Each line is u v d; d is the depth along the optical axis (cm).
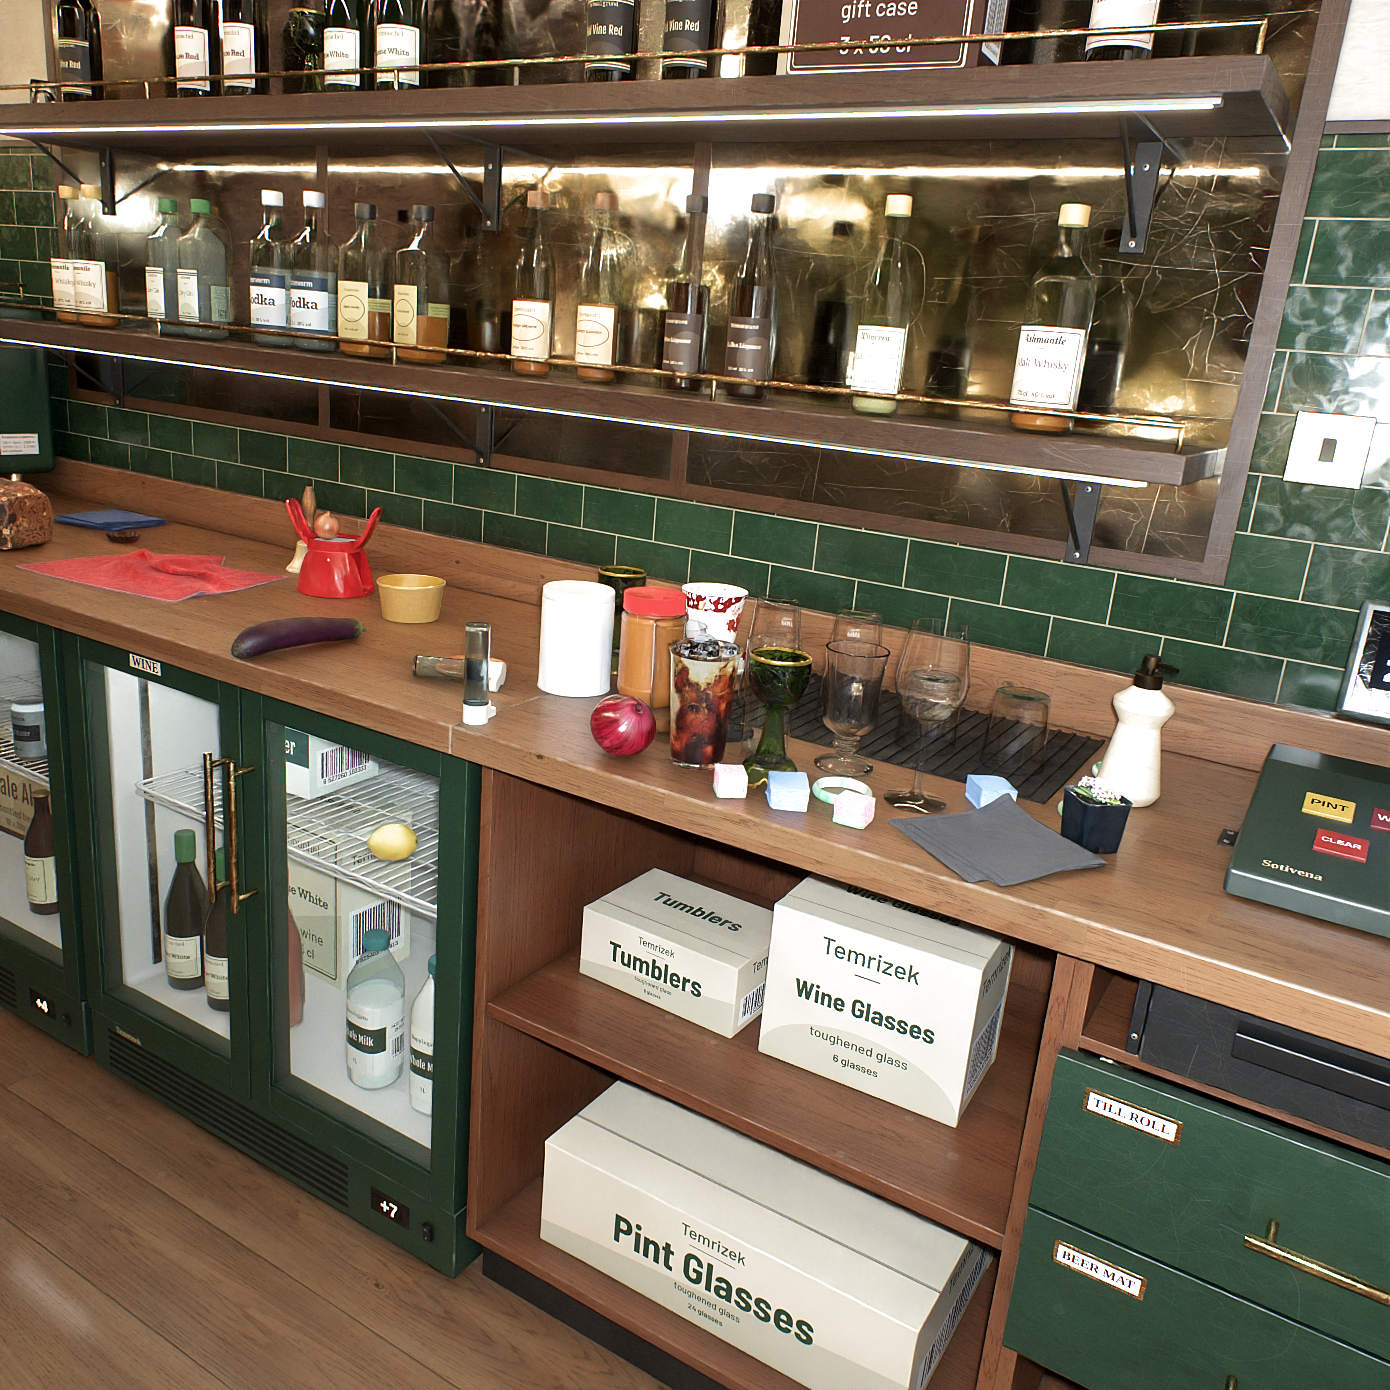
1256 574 149.3
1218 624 152.9
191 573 204.6
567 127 174.1
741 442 183.6
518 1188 176.7
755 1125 139.0
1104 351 153.3
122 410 262.9
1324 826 118.2
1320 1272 101.1
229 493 246.7
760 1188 158.4
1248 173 141.0
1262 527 147.9
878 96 139.0
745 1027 158.4
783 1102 143.2
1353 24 133.1
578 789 134.3
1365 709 125.4
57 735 197.6
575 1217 163.8
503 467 209.3
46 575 199.0
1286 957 102.4
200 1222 181.9
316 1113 180.9
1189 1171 109.9
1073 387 144.0
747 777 126.9
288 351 205.5
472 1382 158.4
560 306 196.1
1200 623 154.0
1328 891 109.3
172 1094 202.3
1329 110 135.9
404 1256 178.6
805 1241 149.7
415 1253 175.8
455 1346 163.7
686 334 169.2
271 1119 188.4
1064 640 163.7
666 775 132.5
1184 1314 113.0
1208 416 148.5
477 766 151.0
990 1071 153.4
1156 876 116.9
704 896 171.6
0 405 257.0
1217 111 129.2
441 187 204.0
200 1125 199.8
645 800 129.5
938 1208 128.0
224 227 234.0
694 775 133.2
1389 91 132.6
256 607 190.8
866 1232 152.2
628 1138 166.0
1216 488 149.6
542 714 149.9
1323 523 144.3
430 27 198.5
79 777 196.7
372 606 198.4
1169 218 146.3
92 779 195.8
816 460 177.6
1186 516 152.1
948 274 161.8
